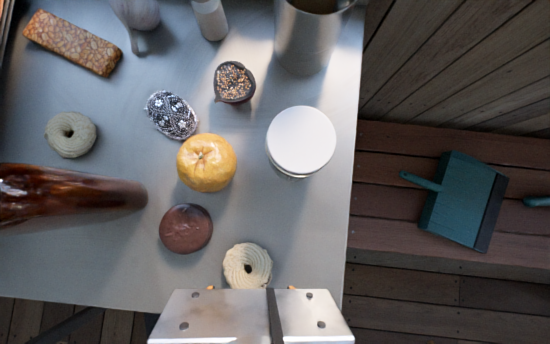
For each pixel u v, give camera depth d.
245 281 0.300
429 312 1.180
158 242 0.320
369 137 0.790
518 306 1.183
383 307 1.181
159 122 0.325
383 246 0.762
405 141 0.789
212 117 0.334
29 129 0.332
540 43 0.440
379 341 1.169
